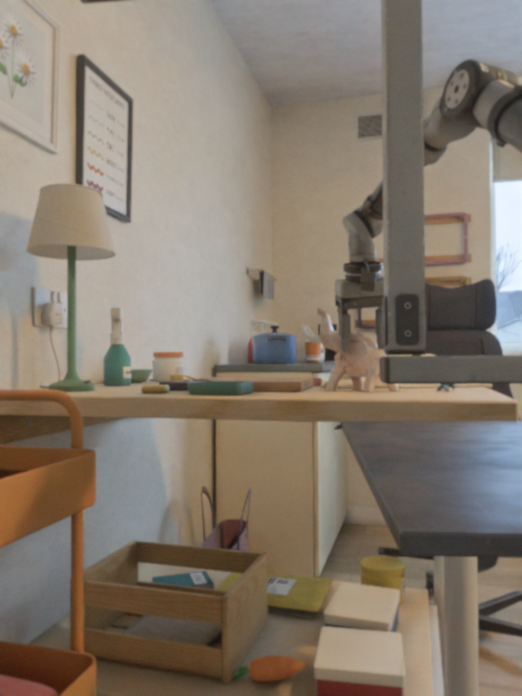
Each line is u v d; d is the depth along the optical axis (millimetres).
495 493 366
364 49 2749
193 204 2170
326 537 2387
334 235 3266
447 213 3070
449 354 2088
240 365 2290
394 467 455
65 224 1087
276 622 1308
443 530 289
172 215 1980
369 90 3171
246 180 2862
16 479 638
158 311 1865
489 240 3054
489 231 3054
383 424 750
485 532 285
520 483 395
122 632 1243
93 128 1474
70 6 1401
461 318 2083
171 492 1950
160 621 1265
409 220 495
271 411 927
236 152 2705
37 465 841
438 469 446
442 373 487
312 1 2377
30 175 1248
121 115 1612
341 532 3041
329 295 3268
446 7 2423
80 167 1409
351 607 1216
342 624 1175
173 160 1993
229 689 1044
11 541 630
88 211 1113
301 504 2223
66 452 829
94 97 1477
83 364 1440
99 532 1505
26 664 841
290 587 1438
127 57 1679
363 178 3229
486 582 2355
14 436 1146
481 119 705
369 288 954
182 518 2039
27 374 1232
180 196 2050
